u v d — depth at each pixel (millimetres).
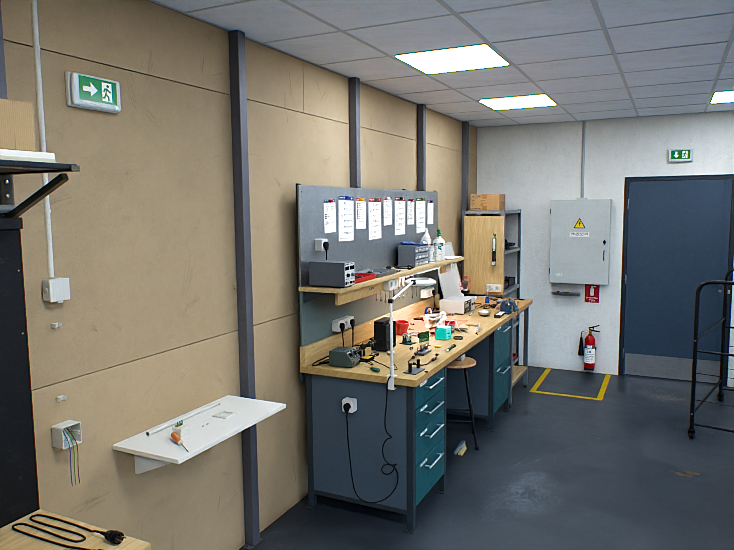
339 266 3580
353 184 4352
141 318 2683
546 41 3399
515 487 4079
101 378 2505
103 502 2537
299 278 3667
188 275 2936
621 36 3311
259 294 3452
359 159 4357
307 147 3846
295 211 3750
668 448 4701
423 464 3646
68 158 2330
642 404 5736
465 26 3099
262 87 3405
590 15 2937
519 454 4617
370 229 4484
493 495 3970
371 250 4513
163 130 2758
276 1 2692
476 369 5119
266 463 3575
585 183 6679
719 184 6133
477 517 3692
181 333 2908
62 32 2288
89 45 2395
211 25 3015
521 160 6952
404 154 5235
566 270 6711
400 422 3505
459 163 6589
